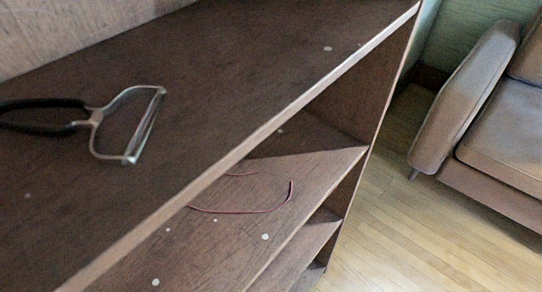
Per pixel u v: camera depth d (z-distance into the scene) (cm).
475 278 135.0
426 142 141.9
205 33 43.8
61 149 29.2
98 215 24.7
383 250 143.0
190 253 58.0
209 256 57.7
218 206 64.8
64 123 31.5
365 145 76.6
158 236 60.2
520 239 147.2
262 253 58.2
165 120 32.0
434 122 133.9
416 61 215.6
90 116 32.2
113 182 26.8
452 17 190.2
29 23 35.2
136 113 32.6
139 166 28.0
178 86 35.7
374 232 148.9
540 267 138.4
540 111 141.9
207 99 34.2
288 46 41.7
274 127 33.3
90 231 23.7
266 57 39.9
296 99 34.5
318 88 37.1
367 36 43.7
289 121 82.0
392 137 191.0
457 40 195.4
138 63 38.7
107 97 34.3
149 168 27.8
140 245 59.0
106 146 29.5
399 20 47.9
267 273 90.7
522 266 138.7
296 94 35.0
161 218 25.7
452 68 206.5
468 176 140.0
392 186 166.8
